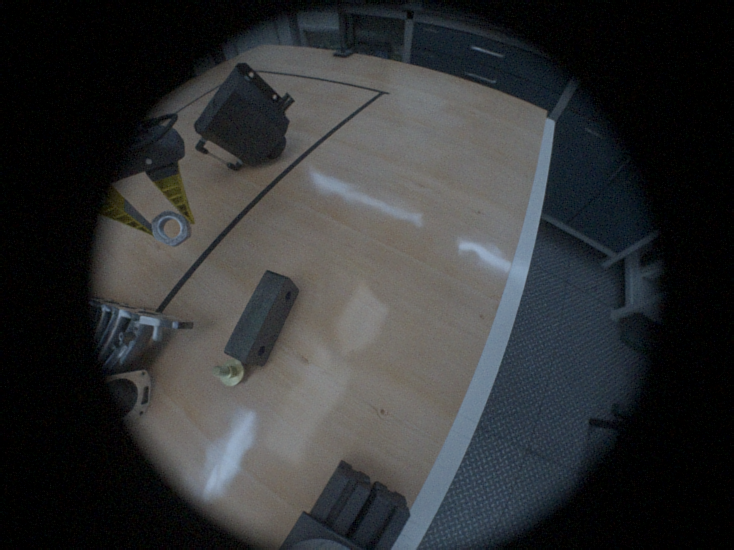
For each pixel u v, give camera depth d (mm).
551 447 830
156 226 250
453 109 531
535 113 559
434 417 250
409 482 221
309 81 594
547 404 908
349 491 191
